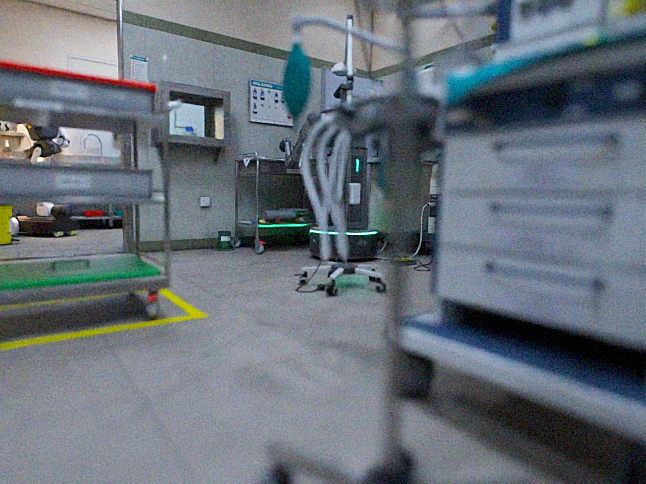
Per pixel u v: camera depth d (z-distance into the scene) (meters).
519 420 1.084
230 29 4.009
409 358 1.183
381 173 1.214
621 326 0.805
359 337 1.678
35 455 0.898
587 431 1.040
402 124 0.589
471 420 1.078
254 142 4.270
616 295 0.809
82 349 1.487
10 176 1.513
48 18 5.561
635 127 0.771
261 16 4.180
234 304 2.118
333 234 3.420
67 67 5.740
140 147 3.645
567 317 0.879
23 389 1.186
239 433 0.997
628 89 0.777
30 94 1.524
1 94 1.476
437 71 3.341
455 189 1.073
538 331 1.120
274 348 1.540
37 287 1.578
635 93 0.769
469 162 1.038
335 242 3.419
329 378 1.302
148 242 3.765
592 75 0.822
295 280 2.723
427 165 4.203
